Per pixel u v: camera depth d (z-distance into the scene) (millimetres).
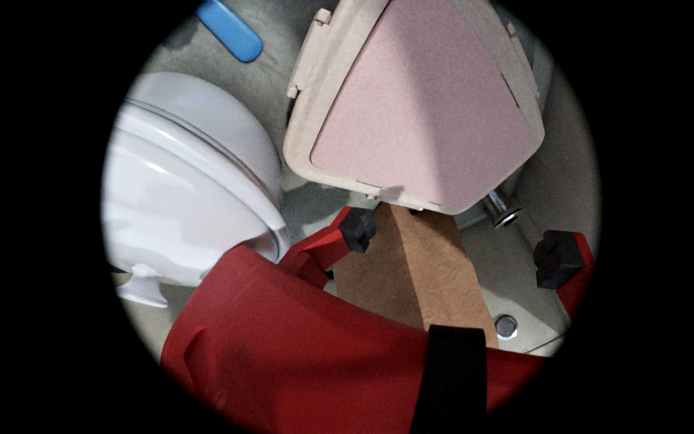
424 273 199
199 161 52
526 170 258
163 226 52
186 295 342
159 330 233
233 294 53
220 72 94
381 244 243
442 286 215
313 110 82
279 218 94
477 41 54
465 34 52
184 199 53
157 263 62
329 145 98
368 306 250
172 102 51
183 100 57
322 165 109
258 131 105
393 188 139
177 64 76
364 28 54
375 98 79
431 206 178
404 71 68
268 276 56
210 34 70
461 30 51
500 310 304
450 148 112
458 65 66
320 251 78
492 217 339
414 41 57
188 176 52
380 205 272
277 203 118
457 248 258
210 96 72
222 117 75
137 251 51
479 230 426
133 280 57
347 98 77
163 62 69
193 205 57
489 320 186
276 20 77
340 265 374
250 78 105
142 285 60
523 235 344
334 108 80
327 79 70
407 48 59
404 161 117
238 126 85
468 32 51
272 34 84
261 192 79
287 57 100
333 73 69
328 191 230
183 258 67
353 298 302
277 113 135
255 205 77
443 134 102
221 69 93
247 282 56
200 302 54
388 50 60
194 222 60
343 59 64
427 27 51
